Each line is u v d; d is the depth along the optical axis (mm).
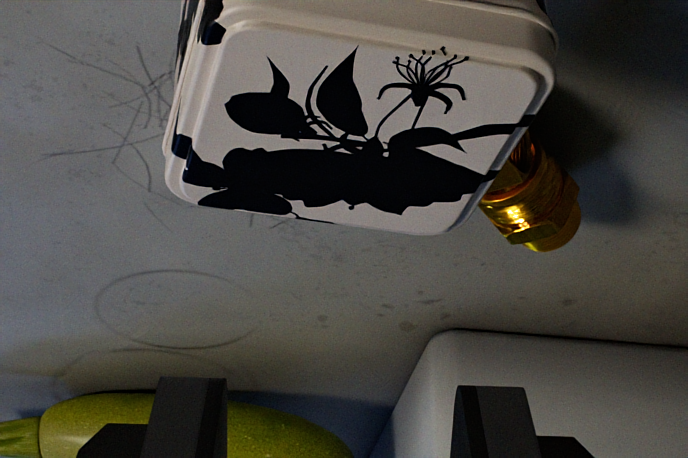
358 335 611
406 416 636
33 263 555
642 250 547
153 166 495
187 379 137
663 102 463
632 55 441
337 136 304
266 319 597
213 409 131
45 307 587
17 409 679
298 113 296
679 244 543
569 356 603
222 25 274
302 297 580
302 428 629
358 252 548
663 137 480
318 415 686
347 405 676
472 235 537
